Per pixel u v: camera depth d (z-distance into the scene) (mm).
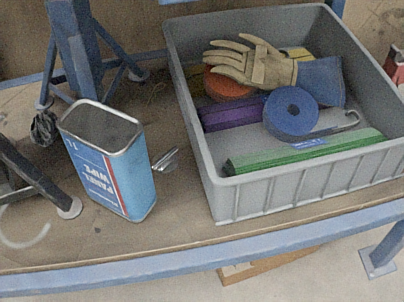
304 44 881
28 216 615
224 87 724
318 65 734
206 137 711
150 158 689
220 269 802
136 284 845
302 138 684
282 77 721
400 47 1106
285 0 909
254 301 816
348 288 822
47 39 851
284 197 590
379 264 821
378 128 700
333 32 786
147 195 573
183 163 681
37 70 913
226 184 509
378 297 801
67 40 605
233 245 586
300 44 878
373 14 985
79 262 567
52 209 624
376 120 702
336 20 759
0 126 748
